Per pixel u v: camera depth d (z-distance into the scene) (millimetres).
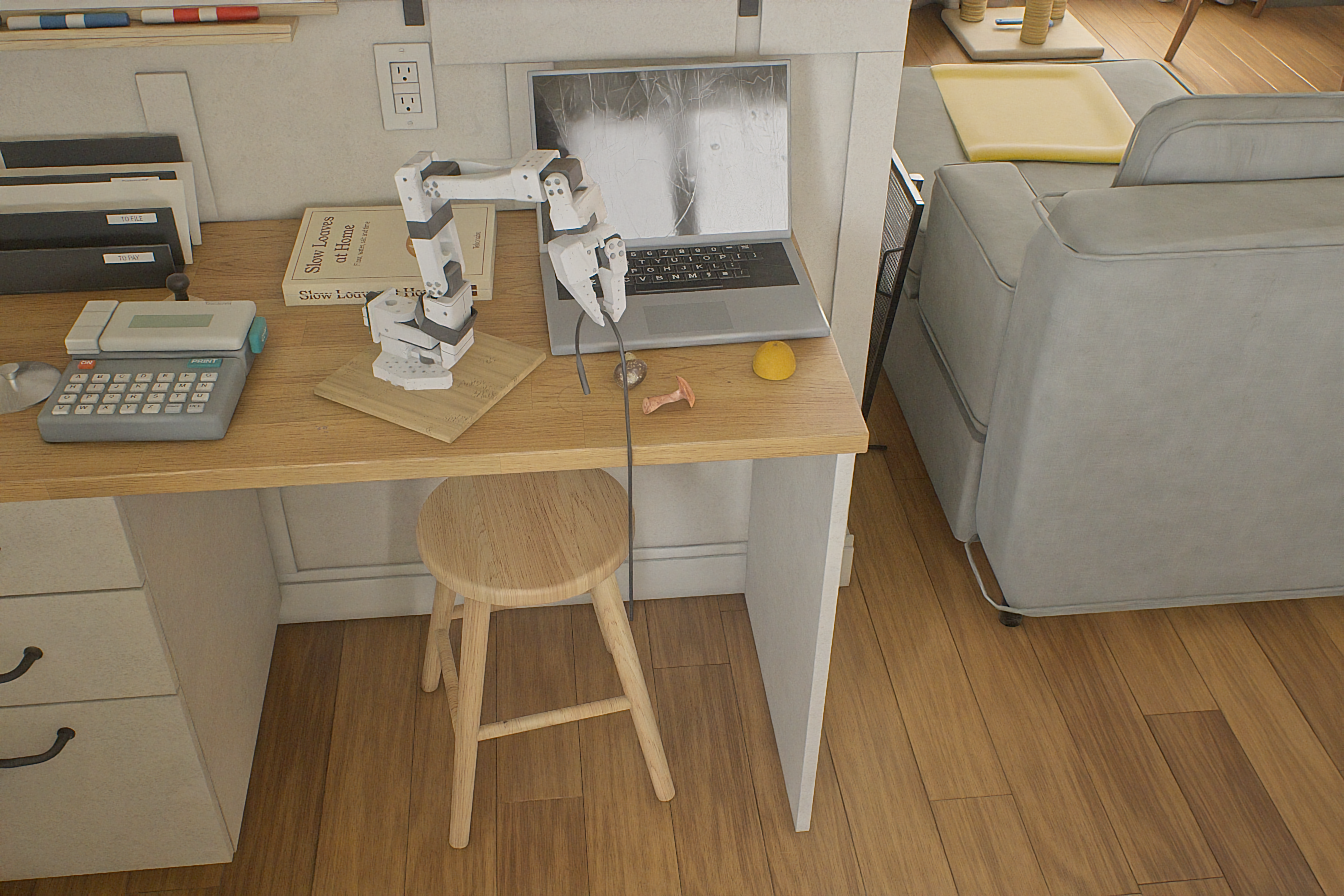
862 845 1883
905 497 2501
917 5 4596
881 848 1880
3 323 1568
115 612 1482
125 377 1412
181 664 1588
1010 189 2212
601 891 1820
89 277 1615
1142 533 2057
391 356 1475
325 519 2109
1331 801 1952
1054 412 1892
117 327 1456
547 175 1264
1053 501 1995
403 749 2012
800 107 1764
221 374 1424
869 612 2256
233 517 1885
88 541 1416
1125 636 2217
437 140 1739
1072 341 1819
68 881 1824
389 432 1404
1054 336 1828
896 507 2478
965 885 1833
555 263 1306
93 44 1542
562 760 1999
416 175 1305
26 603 1460
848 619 2242
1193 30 4491
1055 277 1812
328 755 2003
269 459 1366
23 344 1532
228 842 1764
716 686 2120
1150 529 2053
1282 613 2264
